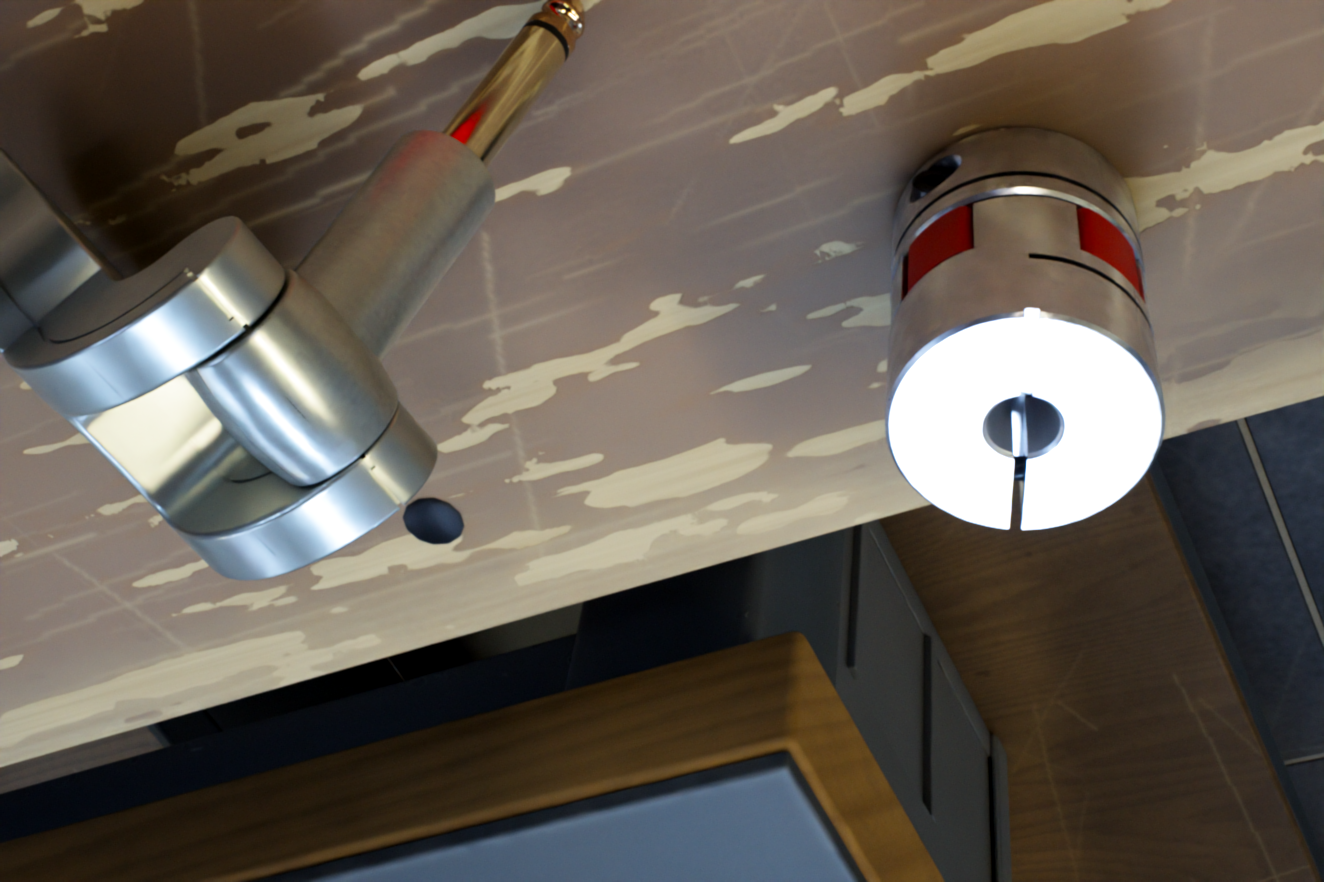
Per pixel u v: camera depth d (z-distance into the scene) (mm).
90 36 241
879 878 315
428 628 298
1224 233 240
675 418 267
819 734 308
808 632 382
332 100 243
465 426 273
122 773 419
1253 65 226
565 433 271
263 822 340
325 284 193
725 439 269
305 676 308
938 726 960
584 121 240
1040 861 1109
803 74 233
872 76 232
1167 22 224
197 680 311
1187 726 1031
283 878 327
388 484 194
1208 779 1053
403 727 386
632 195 246
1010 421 219
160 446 208
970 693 1035
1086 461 213
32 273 201
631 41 233
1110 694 1023
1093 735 1043
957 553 976
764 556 371
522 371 265
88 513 291
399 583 293
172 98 245
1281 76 226
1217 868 1095
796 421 265
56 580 301
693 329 258
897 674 920
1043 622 998
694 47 232
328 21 236
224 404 187
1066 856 1104
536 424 271
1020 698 1033
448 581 291
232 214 255
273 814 340
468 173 205
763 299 253
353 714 397
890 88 233
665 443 270
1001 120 234
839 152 239
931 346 206
